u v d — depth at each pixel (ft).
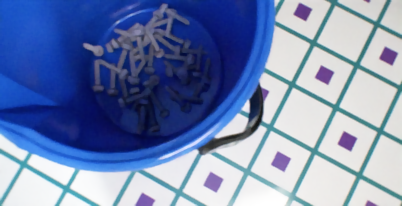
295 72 1.799
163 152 0.881
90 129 1.305
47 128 0.987
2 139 1.752
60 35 1.429
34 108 1.133
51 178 1.729
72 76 1.544
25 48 1.184
